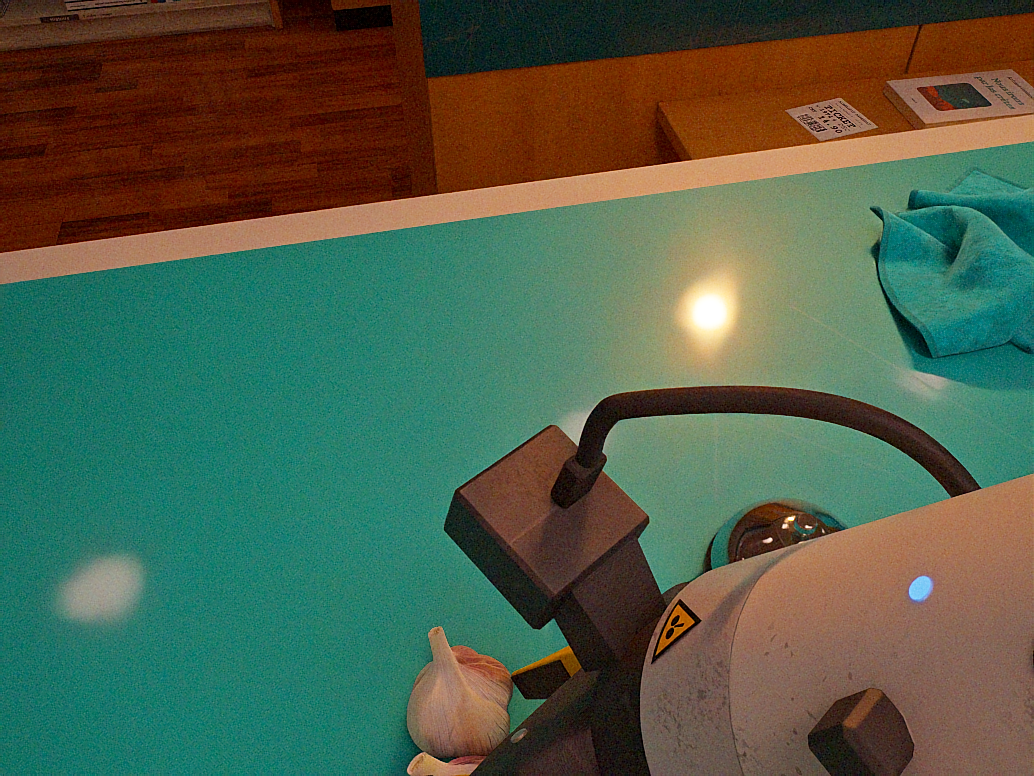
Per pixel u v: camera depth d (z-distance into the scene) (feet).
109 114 8.196
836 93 3.852
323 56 8.922
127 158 7.671
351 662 1.486
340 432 1.838
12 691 1.461
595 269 2.191
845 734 0.457
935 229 2.223
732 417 1.848
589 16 3.478
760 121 3.702
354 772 1.362
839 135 3.609
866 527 0.599
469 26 3.415
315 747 1.389
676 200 2.387
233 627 1.534
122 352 2.014
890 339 2.002
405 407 1.883
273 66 8.792
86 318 2.096
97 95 8.446
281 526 1.678
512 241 2.274
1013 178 2.432
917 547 0.514
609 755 0.774
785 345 1.994
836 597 0.546
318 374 1.955
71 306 2.127
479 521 0.807
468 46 3.471
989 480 1.725
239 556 1.634
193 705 1.439
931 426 1.822
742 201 2.379
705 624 0.658
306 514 1.696
